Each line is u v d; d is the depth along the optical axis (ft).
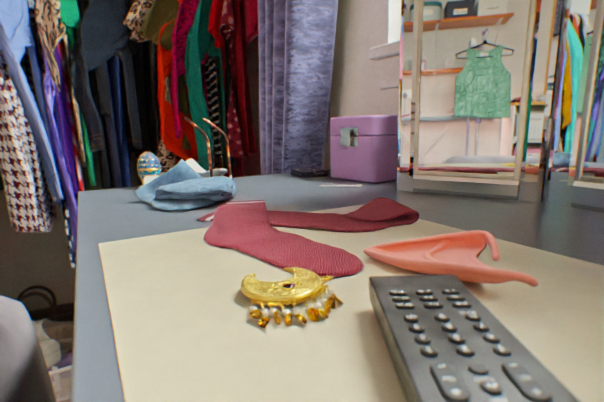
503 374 0.442
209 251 1.142
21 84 3.089
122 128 3.885
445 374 0.438
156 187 1.976
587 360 0.581
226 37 3.927
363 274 0.937
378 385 0.534
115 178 3.846
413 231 1.298
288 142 2.966
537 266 0.957
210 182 1.789
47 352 4.063
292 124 2.920
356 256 1.037
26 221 3.182
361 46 2.889
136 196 2.143
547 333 0.656
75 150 3.597
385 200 1.526
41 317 4.647
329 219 1.426
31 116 3.184
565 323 0.687
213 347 0.640
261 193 2.135
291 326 0.699
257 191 2.205
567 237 1.195
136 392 0.534
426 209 1.635
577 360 0.581
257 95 4.641
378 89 2.785
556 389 0.416
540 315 0.717
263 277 0.935
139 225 1.487
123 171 3.976
